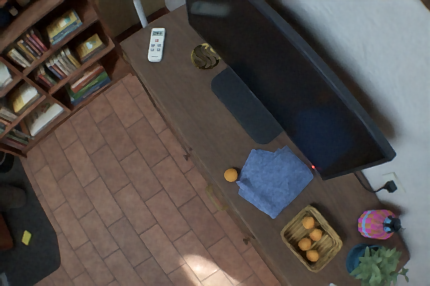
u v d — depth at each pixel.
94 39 1.591
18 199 1.732
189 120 1.064
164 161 1.906
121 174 1.892
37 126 1.832
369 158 0.609
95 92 1.937
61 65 1.480
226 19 0.777
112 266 1.779
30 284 1.734
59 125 1.955
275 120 0.986
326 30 0.760
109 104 1.983
